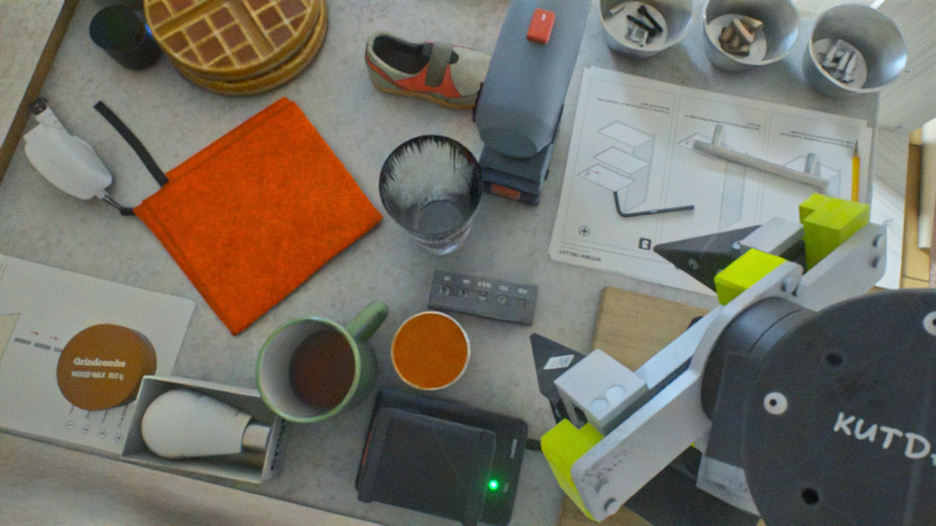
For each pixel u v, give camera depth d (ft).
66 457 1.925
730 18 1.961
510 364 1.715
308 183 1.805
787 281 0.657
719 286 0.701
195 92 1.904
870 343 0.334
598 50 1.941
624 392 0.648
